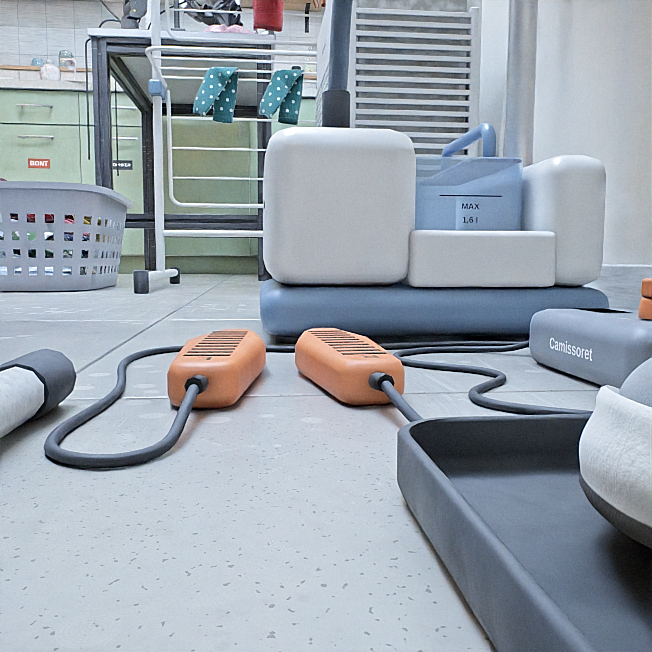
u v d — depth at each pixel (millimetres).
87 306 999
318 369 361
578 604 131
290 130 548
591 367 372
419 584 147
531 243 569
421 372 424
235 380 318
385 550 164
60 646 123
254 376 371
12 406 248
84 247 1440
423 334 574
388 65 950
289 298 549
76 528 177
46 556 160
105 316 827
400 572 152
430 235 559
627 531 128
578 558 151
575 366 392
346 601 139
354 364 320
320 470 226
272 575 151
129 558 159
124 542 168
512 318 569
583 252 574
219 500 198
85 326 704
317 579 149
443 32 960
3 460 236
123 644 124
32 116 3014
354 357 330
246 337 412
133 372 420
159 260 1633
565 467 214
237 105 2965
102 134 2093
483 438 213
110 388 368
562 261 575
